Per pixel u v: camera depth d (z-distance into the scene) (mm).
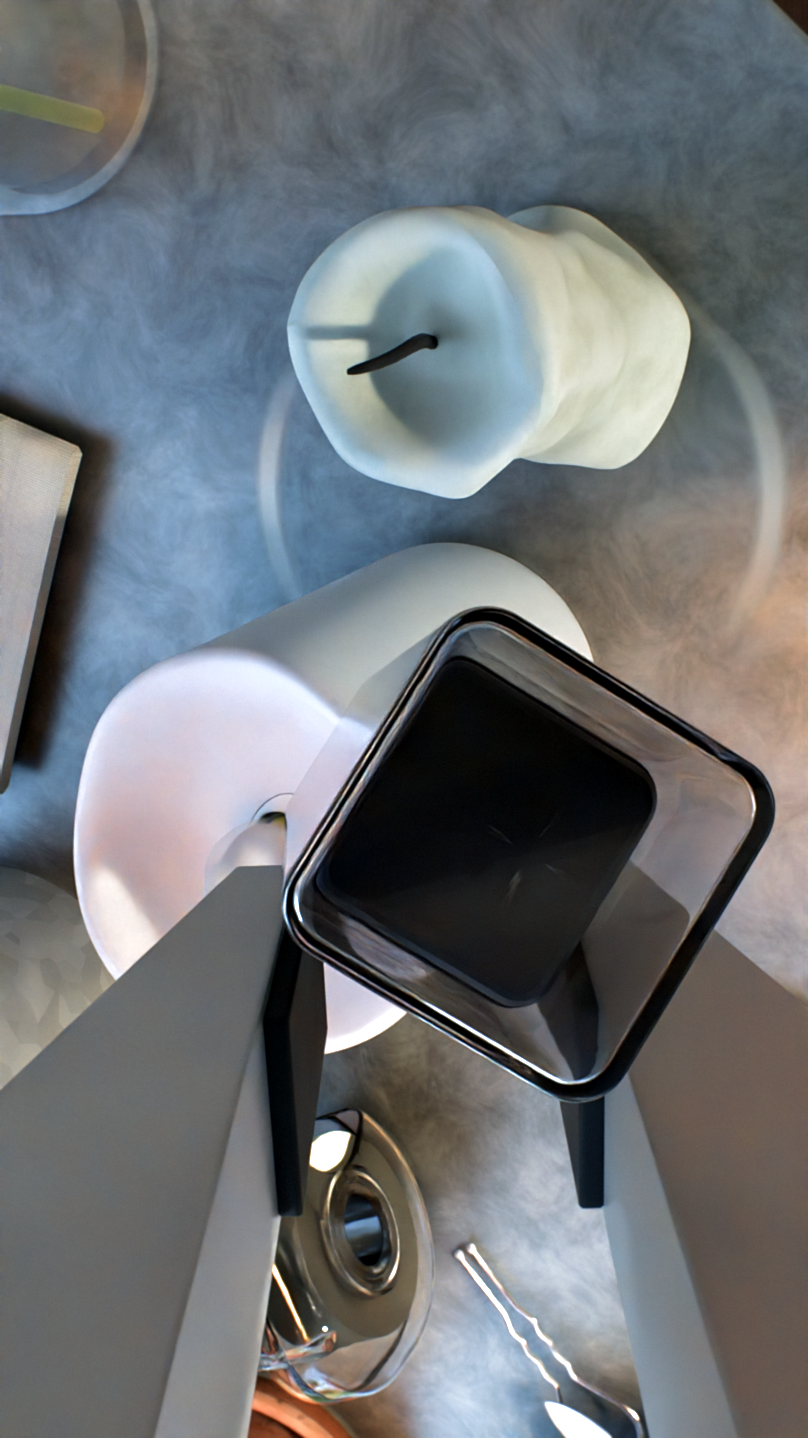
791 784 328
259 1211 97
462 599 291
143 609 374
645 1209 84
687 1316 70
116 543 371
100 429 363
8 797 409
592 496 325
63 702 392
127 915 253
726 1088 88
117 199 343
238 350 344
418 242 211
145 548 369
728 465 312
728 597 321
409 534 343
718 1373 62
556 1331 397
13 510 363
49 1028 368
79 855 253
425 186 317
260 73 322
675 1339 74
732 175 294
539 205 310
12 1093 91
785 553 313
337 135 320
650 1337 84
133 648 379
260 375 344
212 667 233
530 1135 381
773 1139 82
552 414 213
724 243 299
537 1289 395
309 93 320
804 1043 93
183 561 366
